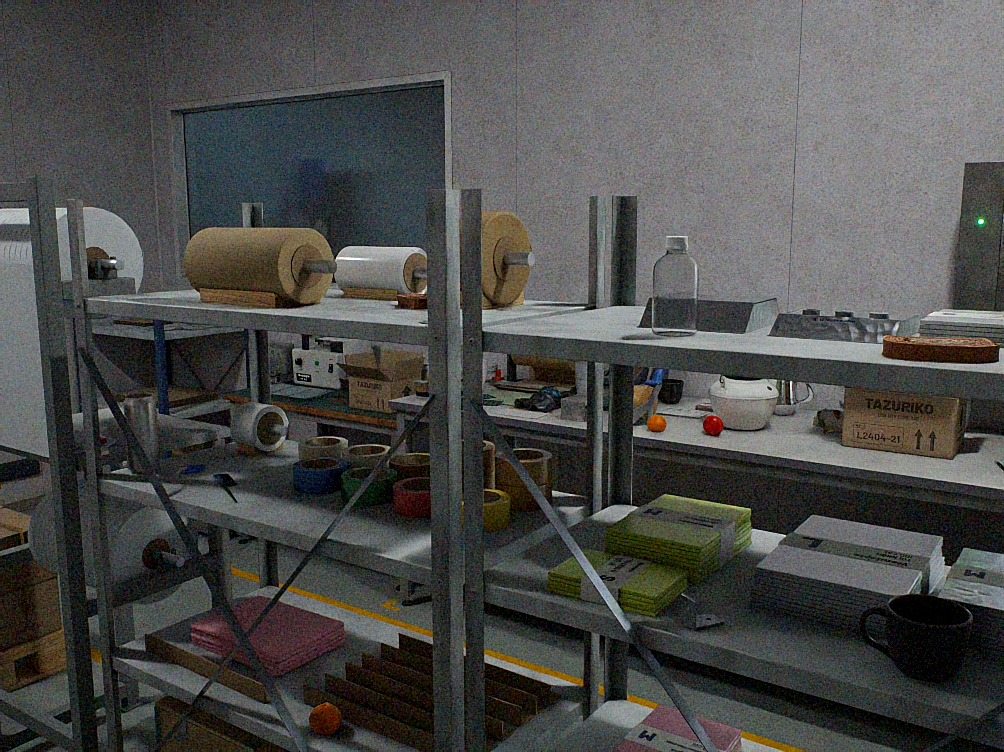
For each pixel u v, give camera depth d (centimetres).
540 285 382.8
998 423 292.0
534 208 379.5
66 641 215.3
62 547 210.6
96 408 197.9
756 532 161.4
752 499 342.4
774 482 336.6
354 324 147.2
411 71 406.2
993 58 279.4
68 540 210.1
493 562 152.8
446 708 146.5
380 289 185.5
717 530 144.2
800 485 331.2
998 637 115.5
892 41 294.6
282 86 452.8
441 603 144.0
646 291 355.6
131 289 217.3
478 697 142.3
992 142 282.5
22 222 215.4
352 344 423.5
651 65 342.1
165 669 196.6
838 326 123.2
